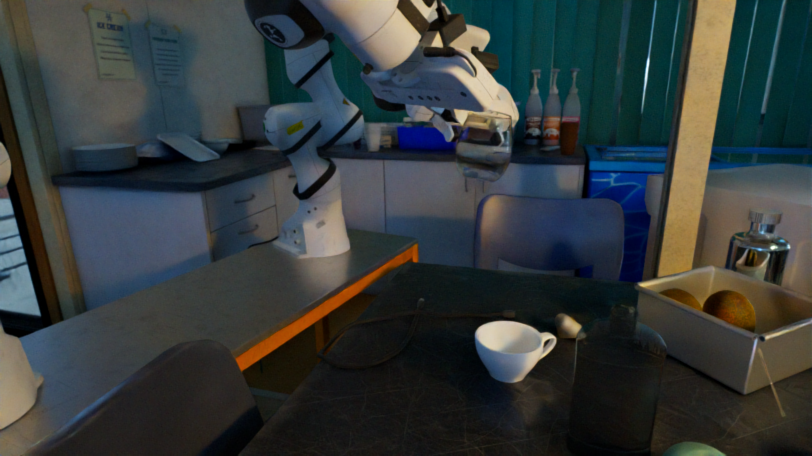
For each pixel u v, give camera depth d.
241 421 0.704
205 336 0.858
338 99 1.192
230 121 2.988
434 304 0.963
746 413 0.631
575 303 0.957
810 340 0.700
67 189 1.961
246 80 3.111
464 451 0.574
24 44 1.809
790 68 2.444
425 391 0.688
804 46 2.376
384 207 2.581
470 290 1.027
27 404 0.666
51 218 1.965
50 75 1.915
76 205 1.971
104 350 0.817
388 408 0.653
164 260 1.914
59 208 1.983
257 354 0.865
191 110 2.664
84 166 1.941
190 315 0.939
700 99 1.178
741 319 0.731
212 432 0.665
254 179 2.079
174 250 1.884
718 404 0.650
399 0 0.516
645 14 2.556
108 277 2.035
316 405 0.662
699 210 1.249
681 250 1.289
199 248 1.844
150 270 1.952
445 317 0.908
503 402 0.661
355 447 0.583
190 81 2.641
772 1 2.382
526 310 0.931
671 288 0.836
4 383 0.638
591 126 2.774
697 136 1.203
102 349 0.820
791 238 1.166
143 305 0.987
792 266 1.171
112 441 0.544
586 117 2.785
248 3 0.538
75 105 2.023
